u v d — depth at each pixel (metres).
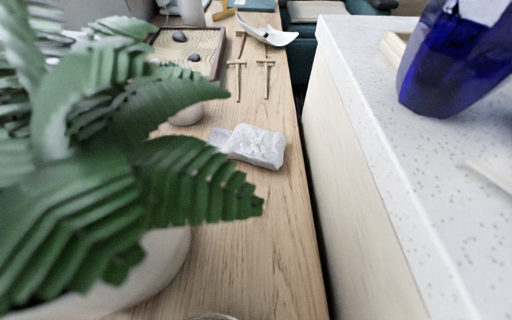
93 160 0.072
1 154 0.078
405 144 0.146
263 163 0.319
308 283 0.231
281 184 0.311
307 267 0.241
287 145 0.361
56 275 0.053
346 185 0.210
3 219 0.056
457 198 0.120
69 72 0.066
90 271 0.056
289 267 0.241
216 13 0.713
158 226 0.082
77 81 0.065
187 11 0.615
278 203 0.291
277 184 0.311
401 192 0.130
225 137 0.367
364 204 0.174
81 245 0.056
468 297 0.090
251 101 0.439
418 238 0.116
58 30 0.153
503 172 0.132
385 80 0.199
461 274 0.095
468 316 0.088
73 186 0.063
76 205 0.059
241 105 0.429
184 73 0.126
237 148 0.324
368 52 0.236
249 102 0.436
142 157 0.101
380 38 0.262
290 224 0.273
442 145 0.146
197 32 0.599
